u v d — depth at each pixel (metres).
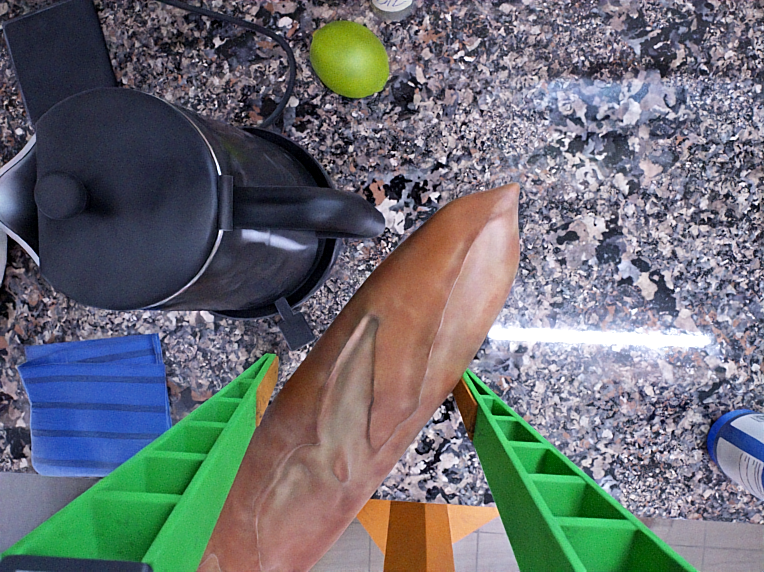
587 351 0.450
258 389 0.148
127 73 0.463
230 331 0.477
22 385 0.500
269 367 0.168
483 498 0.470
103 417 0.485
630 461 0.455
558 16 0.427
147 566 0.075
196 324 0.479
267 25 0.449
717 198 0.429
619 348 0.447
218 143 0.264
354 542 1.351
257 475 0.171
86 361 0.485
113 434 0.482
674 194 0.432
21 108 0.475
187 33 0.456
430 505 1.038
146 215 0.243
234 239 0.270
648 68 0.425
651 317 0.442
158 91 0.462
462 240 0.142
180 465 0.106
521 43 0.432
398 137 0.448
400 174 0.450
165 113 0.242
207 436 0.122
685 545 1.277
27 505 0.898
